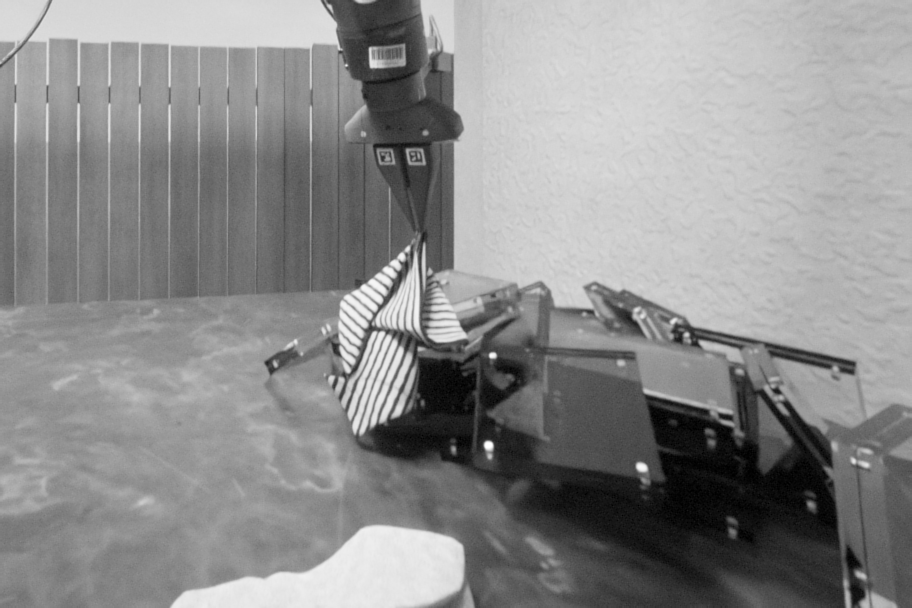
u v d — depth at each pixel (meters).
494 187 1.435
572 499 0.550
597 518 0.524
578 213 1.196
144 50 3.058
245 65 3.141
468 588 0.417
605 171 1.136
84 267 2.988
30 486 0.566
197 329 1.022
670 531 0.511
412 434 0.664
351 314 0.687
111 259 3.010
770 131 0.877
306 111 3.206
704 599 0.442
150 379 0.814
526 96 1.335
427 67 0.674
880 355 0.772
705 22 0.963
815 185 0.828
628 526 0.515
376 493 0.555
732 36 0.925
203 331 1.012
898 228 0.755
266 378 0.818
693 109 0.979
